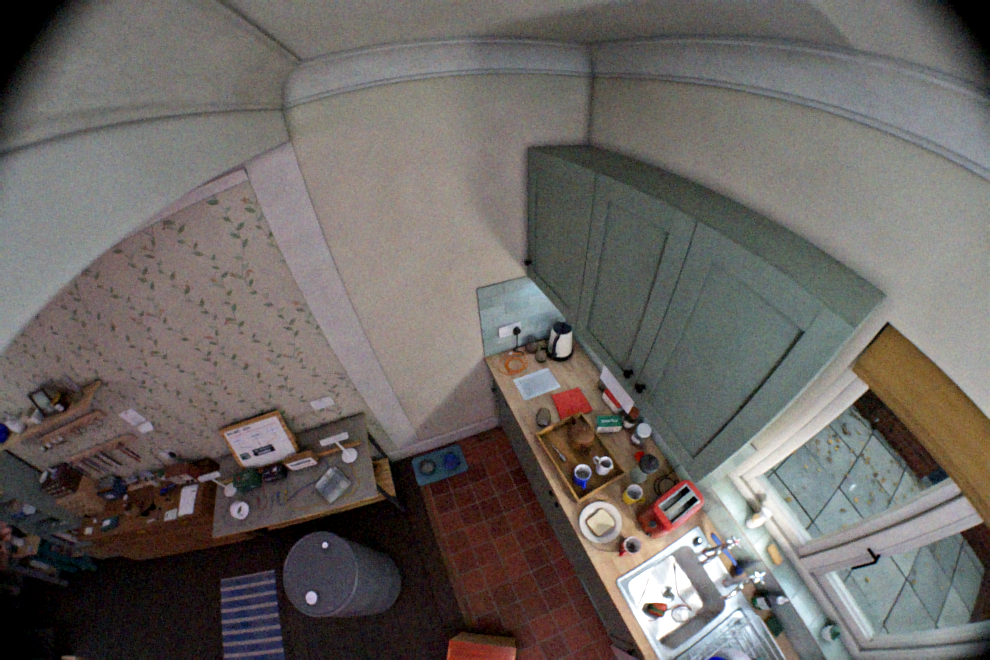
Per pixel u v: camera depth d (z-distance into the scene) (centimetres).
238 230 91.9
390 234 123.1
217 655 117.5
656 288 80.6
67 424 86.1
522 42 77.4
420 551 193.7
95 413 94.8
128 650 92.8
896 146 28.3
